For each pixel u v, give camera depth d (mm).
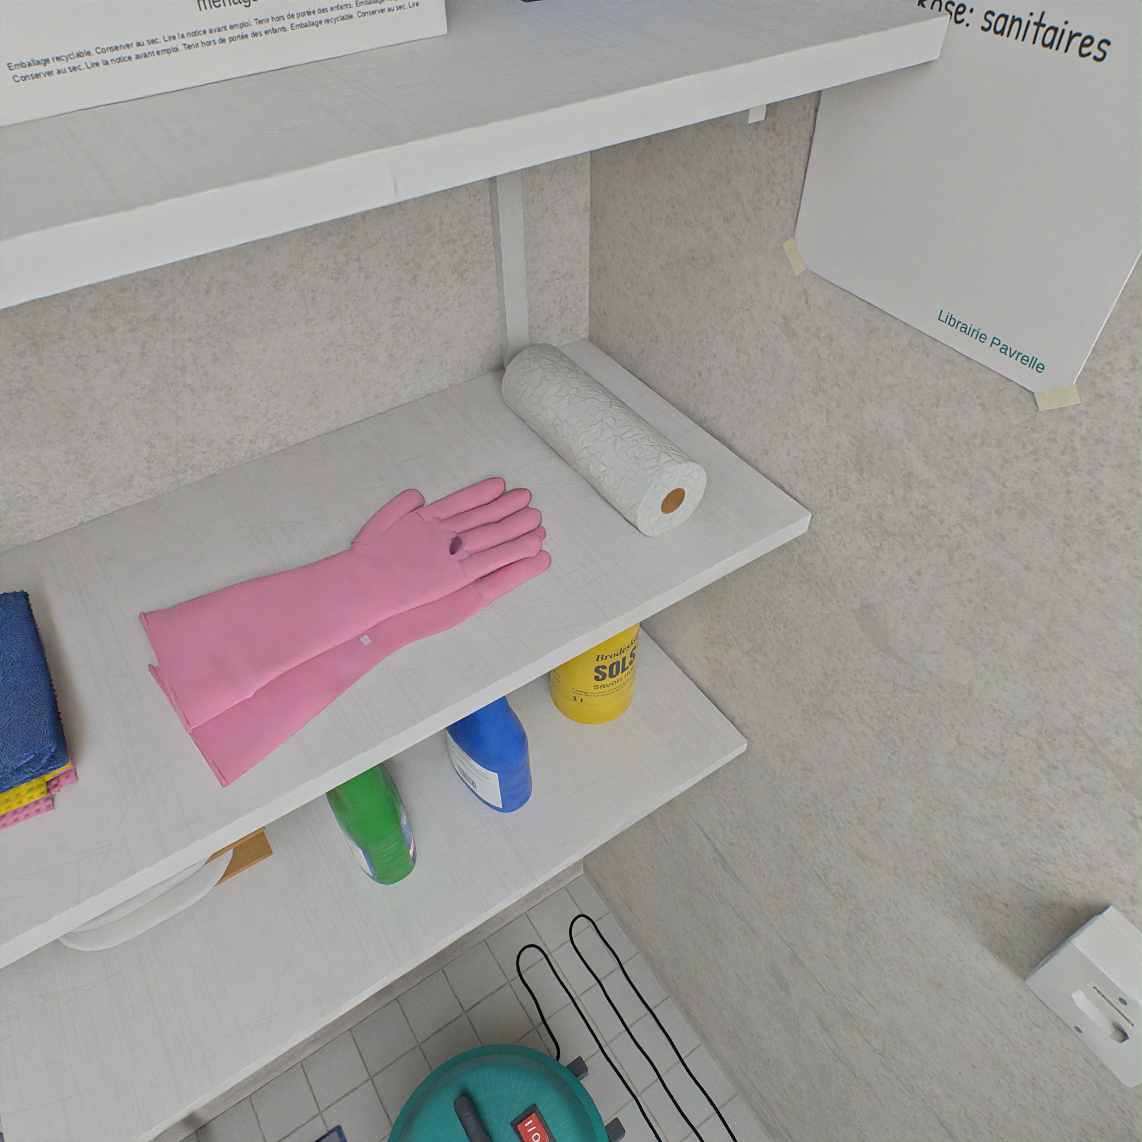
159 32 326
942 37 418
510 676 555
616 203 714
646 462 610
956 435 519
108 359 596
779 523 651
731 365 675
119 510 669
